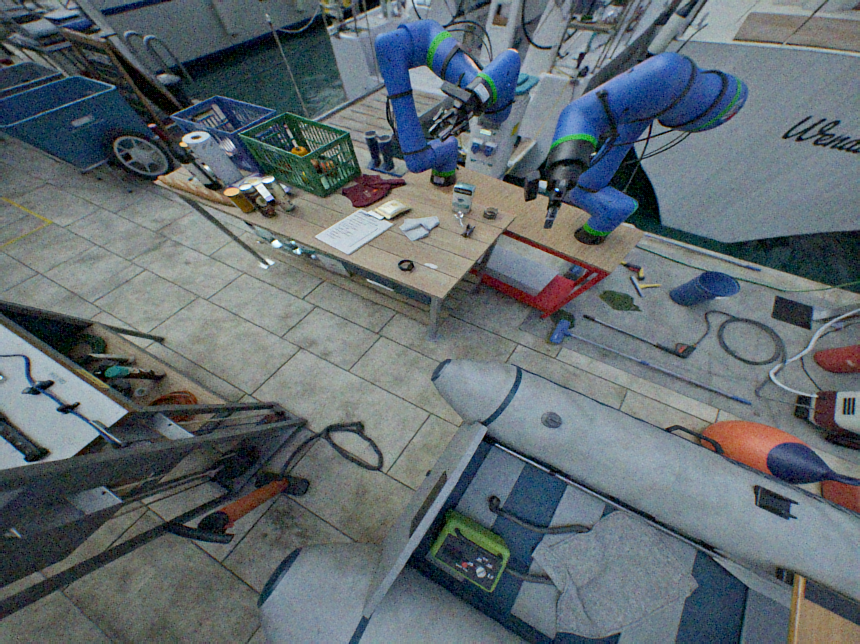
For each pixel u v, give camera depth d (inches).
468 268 40.18
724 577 37.11
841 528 29.58
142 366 50.55
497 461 43.59
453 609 30.58
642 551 38.17
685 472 31.07
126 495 40.55
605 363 66.34
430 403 61.89
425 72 144.91
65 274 79.85
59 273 80.03
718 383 63.85
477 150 71.47
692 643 34.12
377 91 134.71
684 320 71.99
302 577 29.48
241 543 49.86
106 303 75.03
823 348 68.09
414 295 43.15
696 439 58.22
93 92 80.99
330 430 58.31
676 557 37.72
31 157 108.21
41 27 81.78
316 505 52.62
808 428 59.07
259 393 63.02
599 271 46.31
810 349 67.08
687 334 70.01
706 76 20.74
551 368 65.83
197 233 87.86
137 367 50.46
